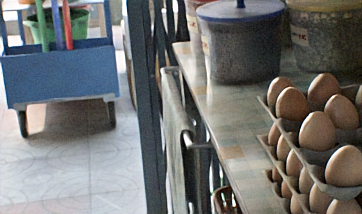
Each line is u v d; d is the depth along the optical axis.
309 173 0.839
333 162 0.812
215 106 1.457
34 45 3.530
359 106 1.012
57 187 3.042
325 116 0.908
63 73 3.412
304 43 1.585
